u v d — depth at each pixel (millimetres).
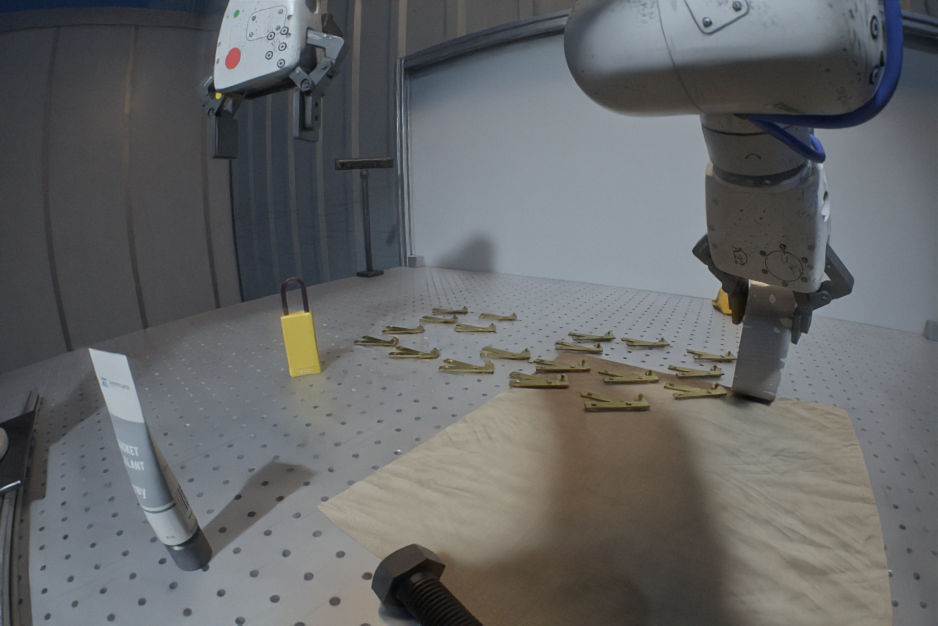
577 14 135
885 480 189
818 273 212
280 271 2254
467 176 1070
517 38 859
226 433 309
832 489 201
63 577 110
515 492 254
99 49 1299
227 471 257
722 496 225
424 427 340
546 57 843
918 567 106
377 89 1458
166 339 567
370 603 163
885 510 162
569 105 850
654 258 834
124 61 1490
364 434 326
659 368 447
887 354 417
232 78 252
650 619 146
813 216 189
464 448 308
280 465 274
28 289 1278
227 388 399
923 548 115
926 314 469
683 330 581
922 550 114
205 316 715
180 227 2190
